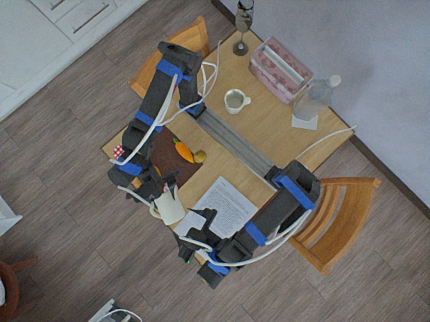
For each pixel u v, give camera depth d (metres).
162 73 0.606
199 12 1.954
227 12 1.873
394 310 1.658
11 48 1.458
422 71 1.016
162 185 1.049
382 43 1.067
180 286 1.690
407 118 1.251
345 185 1.103
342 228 0.987
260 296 1.677
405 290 1.674
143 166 0.679
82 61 1.909
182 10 1.958
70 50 1.812
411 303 1.663
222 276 0.623
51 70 1.827
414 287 1.676
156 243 1.728
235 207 1.035
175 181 0.737
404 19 0.928
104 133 1.833
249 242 0.585
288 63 1.006
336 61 1.356
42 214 1.760
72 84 1.885
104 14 1.728
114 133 1.833
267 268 1.700
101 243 1.731
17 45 1.469
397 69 1.099
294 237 1.208
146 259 1.715
